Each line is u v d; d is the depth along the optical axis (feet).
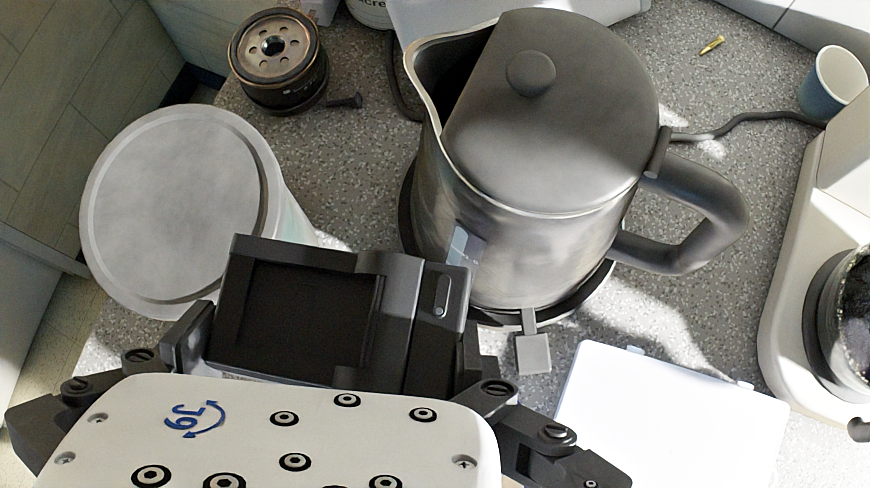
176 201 1.271
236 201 1.271
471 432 0.483
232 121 1.311
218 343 0.684
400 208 1.726
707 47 1.929
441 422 0.491
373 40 1.940
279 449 0.420
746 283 1.746
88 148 4.139
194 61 4.815
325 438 0.443
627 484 0.499
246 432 0.437
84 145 4.080
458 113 1.092
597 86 1.092
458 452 0.451
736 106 1.893
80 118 3.919
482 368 0.681
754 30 1.971
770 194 1.817
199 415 0.454
